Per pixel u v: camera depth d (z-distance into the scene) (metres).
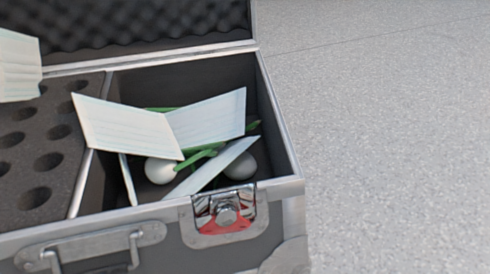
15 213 0.513
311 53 1.163
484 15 1.343
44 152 0.603
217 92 0.858
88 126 0.632
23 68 0.697
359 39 1.226
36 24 0.806
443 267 0.620
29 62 0.727
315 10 1.415
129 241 0.512
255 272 0.584
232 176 0.719
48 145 0.615
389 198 0.729
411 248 0.647
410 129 0.880
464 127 0.882
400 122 0.900
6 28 0.797
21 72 0.688
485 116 0.912
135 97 0.825
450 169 0.783
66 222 0.505
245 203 0.553
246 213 0.558
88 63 0.801
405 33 1.252
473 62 1.102
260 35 1.267
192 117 0.810
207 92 0.853
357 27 1.295
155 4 0.834
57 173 0.567
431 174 0.773
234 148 0.729
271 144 0.736
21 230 0.498
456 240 0.657
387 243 0.655
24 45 0.722
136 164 0.783
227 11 0.870
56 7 0.799
